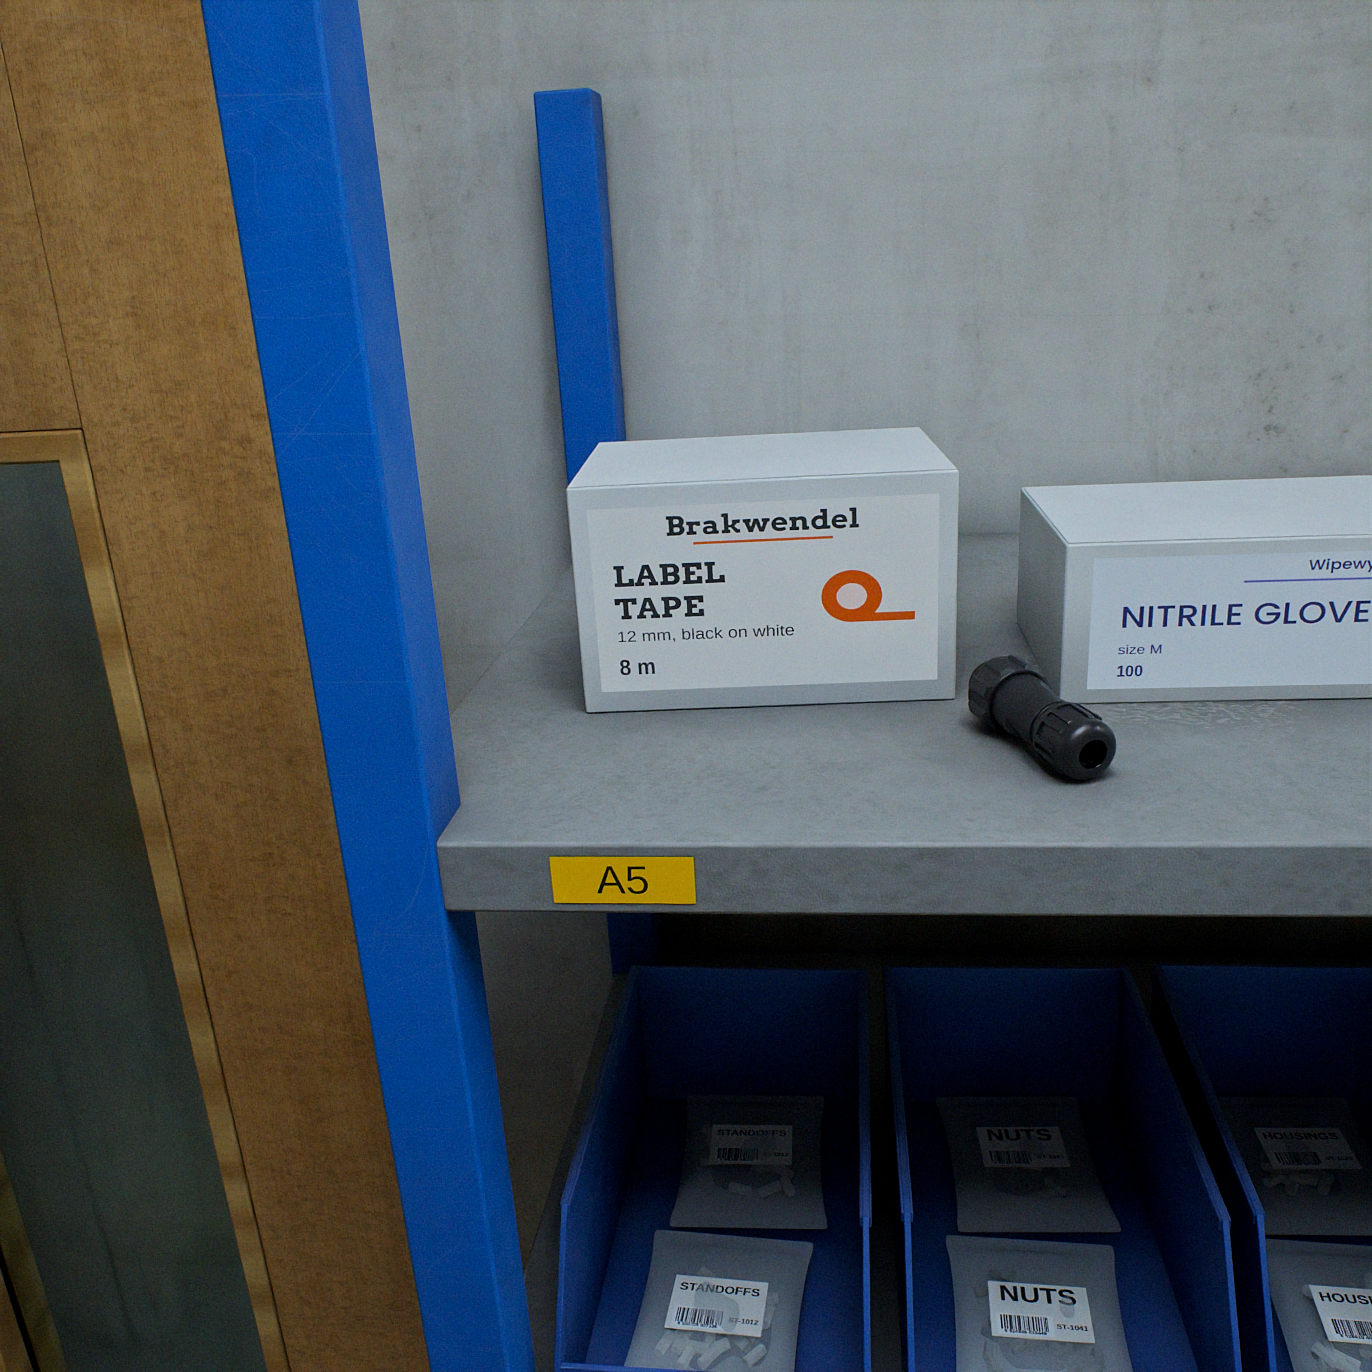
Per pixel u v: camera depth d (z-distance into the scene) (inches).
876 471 19.91
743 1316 23.67
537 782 18.80
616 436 31.25
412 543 16.31
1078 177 29.65
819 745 19.54
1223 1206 21.50
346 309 14.63
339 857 23.63
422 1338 27.69
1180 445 31.49
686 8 29.33
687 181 30.64
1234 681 20.16
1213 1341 21.76
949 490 19.86
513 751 20.01
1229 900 16.06
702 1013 29.89
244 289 20.15
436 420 33.37
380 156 31.22
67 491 21.63
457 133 30.84
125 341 20.67
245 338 20.42
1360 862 15.68
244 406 20.82
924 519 20.03
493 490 33.86
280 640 22.22
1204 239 29.80
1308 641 19.82
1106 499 22.52
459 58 30.24
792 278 31.15
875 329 31.35
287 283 14.60
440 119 30.77
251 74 13.85
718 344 31.90
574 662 24.10
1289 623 19.75
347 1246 27.01
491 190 31.21
